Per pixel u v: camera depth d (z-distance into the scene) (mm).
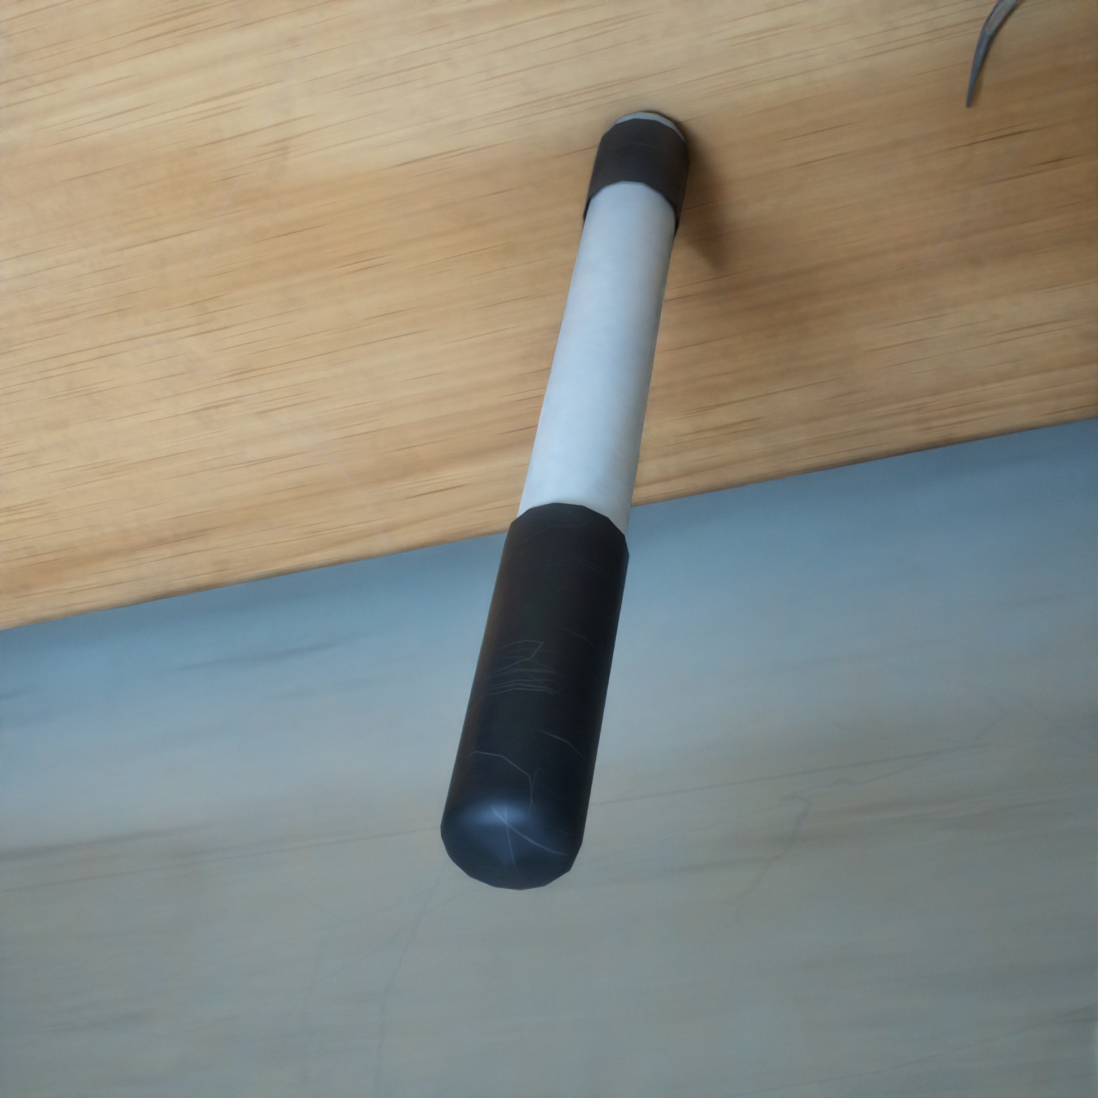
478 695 238
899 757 335
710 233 334
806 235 332
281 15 319
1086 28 303
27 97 335
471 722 235
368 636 405
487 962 335
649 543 395
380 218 341
